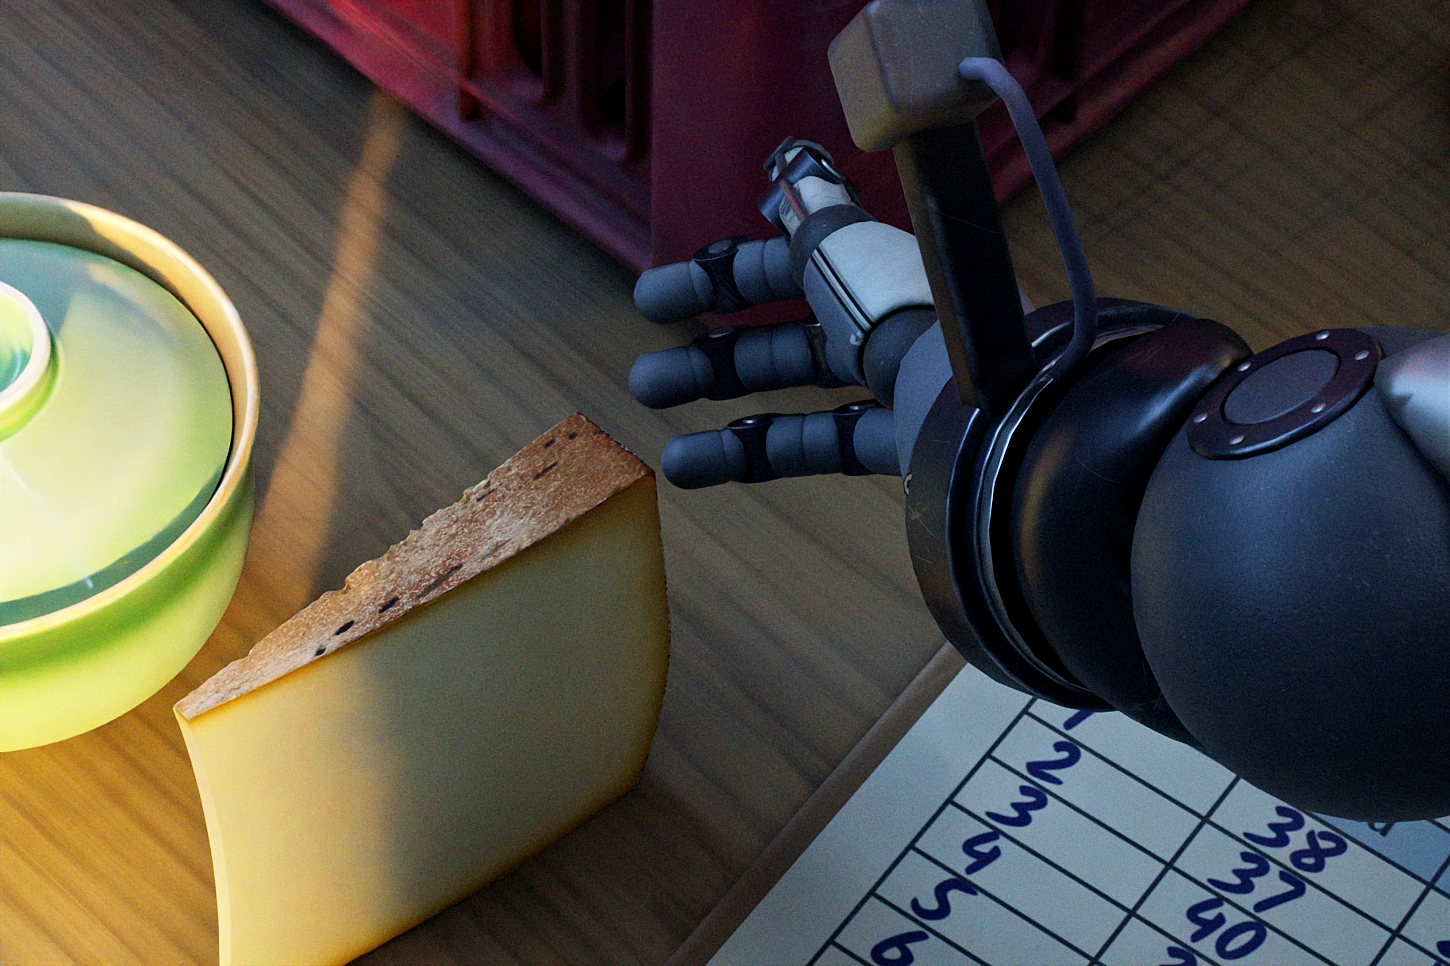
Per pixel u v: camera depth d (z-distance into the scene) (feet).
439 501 2.522
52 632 2.155
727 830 2.350
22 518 2.176
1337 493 1.450
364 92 2.781
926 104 1.526
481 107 2.685
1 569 2.170
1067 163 2.752
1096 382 1.612
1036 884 2.314
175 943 2.284
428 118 2.706
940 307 1.656
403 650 2.031
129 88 2.777
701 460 2.181
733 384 2.190
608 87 2.723
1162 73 2.756
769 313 2.533
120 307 2.292
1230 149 2.766
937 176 1.591
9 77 2.782
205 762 1.996
